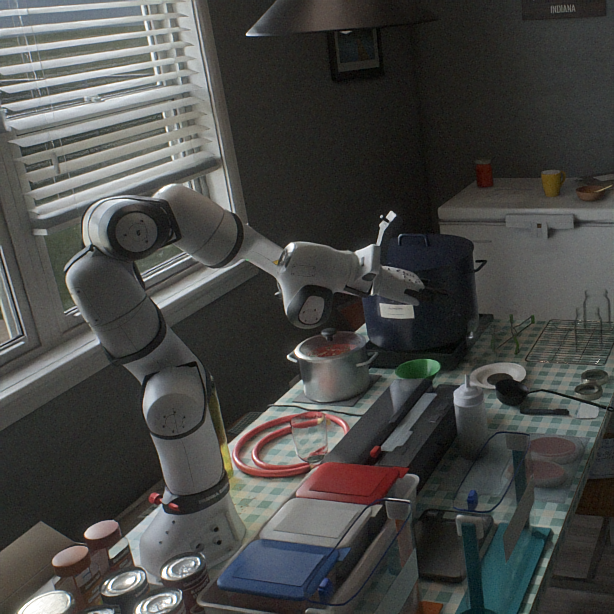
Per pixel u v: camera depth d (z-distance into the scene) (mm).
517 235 3685
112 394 2347
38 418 2112
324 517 1594
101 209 1488
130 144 2455
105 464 2329
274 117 3069
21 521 2071
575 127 4132
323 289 1732
